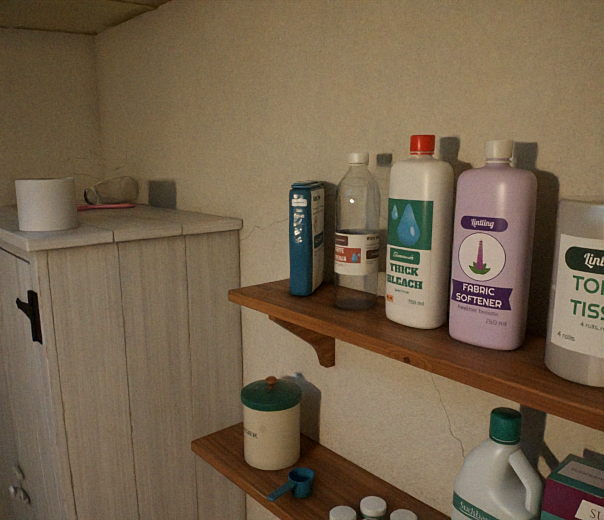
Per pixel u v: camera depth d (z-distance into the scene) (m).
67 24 1.573
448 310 0.862
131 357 1.145
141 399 1.175
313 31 1.002
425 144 0.745
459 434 0.880
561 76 0.683
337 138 0.993
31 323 1.044
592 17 0.642
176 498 1.273
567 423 0.740
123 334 1.125
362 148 0.951
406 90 0.866
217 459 1.093
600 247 0.548
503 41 0.734
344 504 0.951
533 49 0.705
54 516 1.191
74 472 1.100
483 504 0.716
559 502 0.631
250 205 1.226
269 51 1.103
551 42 0.685
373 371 1.006
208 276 1.236
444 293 0.771
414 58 0.846
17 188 1.053
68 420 1.077
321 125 1.020
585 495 0.607
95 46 1.748
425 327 0.772
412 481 0.970
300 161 1.078
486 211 0.667
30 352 1.121
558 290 0.596
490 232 0.668
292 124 1.081
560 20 0.672
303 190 0.916
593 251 0.554
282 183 1.130
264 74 1.125
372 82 0.915
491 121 0.765
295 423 1.060
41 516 1.301
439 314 0.772
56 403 1.056
